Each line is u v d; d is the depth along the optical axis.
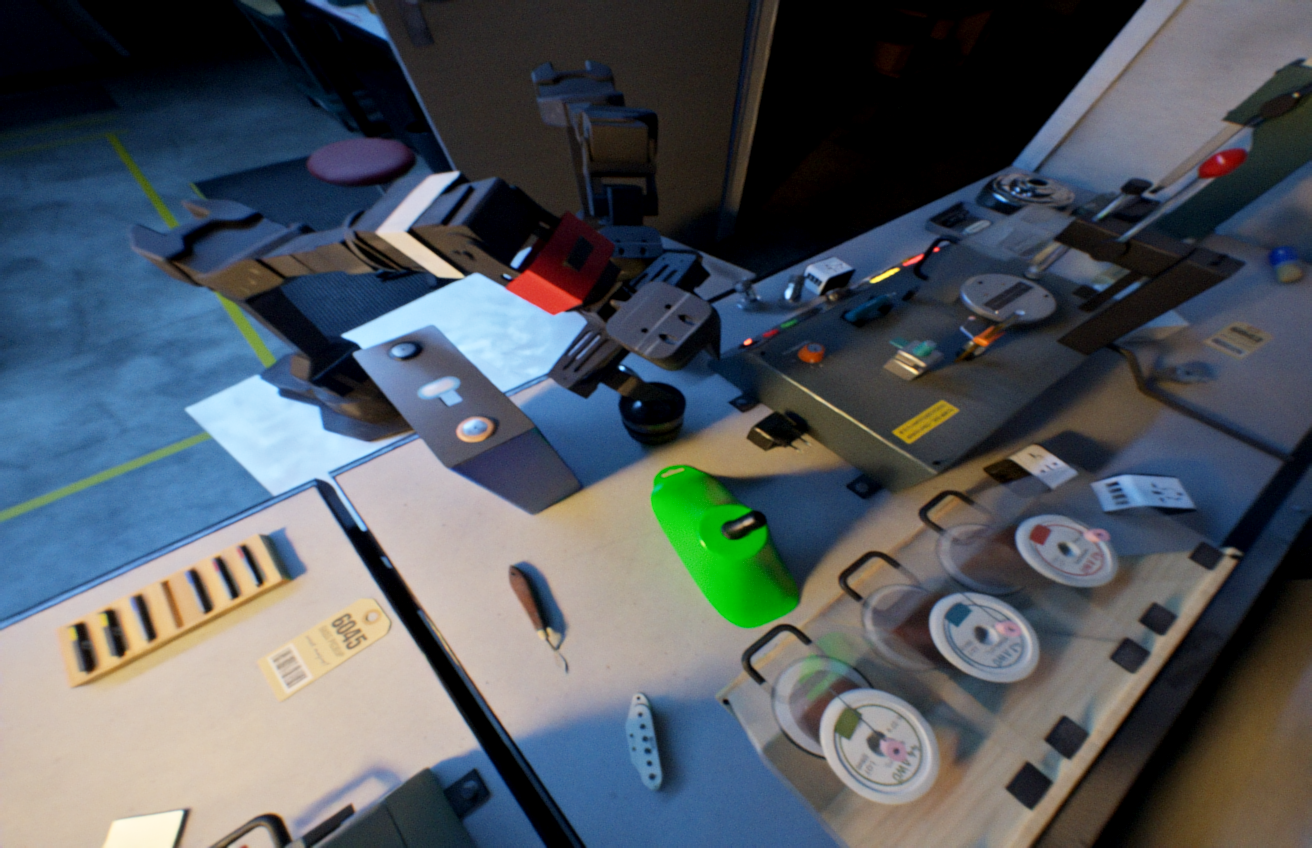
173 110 2.777
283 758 0.350
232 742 0.356
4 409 1.436
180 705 0.370
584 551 0.448
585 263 0.236
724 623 0.410
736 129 1.515
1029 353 0.491
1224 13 0.681
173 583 0.414
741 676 0.377
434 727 0.363
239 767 0.347
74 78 3.025
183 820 0.328
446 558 0.443
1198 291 0.384
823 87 2.727
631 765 0.350
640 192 0.338
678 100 1.287
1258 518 0.455
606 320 0.258
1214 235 0.785
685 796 0.339
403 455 0.511
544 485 0.411
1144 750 0.334
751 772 0.348
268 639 0.399
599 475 0.498
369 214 0.253
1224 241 0.774
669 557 0.445
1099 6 3.501
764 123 2.739
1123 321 0.440
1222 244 0.769
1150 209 0.758
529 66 1.035
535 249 0.266
